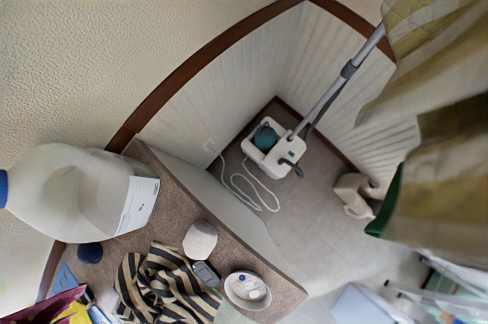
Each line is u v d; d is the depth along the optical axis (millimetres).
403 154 689
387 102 116
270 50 616
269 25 461
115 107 268
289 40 666
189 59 334
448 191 54
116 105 267
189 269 314
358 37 448
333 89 430
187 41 294
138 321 263
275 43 596
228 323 304
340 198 1229
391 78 157
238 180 1250
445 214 51
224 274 324
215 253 331
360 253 1163
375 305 743
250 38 452
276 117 1316
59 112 165
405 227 72
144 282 263
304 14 521
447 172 56
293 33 635
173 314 267
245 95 792
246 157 1180
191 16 247
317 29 548
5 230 122
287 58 833
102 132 276
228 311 310
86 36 131
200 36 309
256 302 306
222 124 835
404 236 68
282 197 1233
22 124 113
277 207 1223
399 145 676
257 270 326
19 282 163
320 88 850
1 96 68
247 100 865
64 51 118
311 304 1106
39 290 246
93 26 129
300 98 1067
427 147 77
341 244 1178
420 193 74
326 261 1161
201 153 886
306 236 1192
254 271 326
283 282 321
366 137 855
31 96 109
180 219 341
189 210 343
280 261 462
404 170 94
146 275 291
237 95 719
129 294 290
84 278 310
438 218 54
